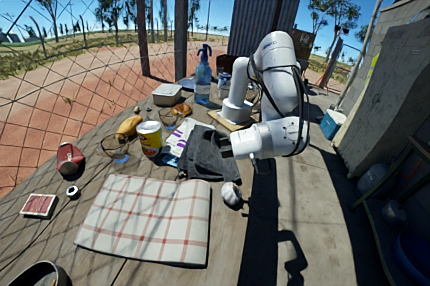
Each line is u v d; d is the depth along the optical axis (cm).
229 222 34.1
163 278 23.5
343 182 147.4
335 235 99.8
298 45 466.4
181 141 47.3
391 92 105.1
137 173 41.7
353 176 148.2
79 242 24.1
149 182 38.5
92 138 50.5
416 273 52.0
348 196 132.2
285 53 28.8
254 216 109.6
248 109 68.9
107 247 25.0
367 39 181.4
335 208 120.2
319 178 149.1
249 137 28.3
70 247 23.2
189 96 91.8
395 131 105.3
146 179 39.1
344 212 117.1
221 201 38.3
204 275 24.9
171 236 28.4
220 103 88.7
